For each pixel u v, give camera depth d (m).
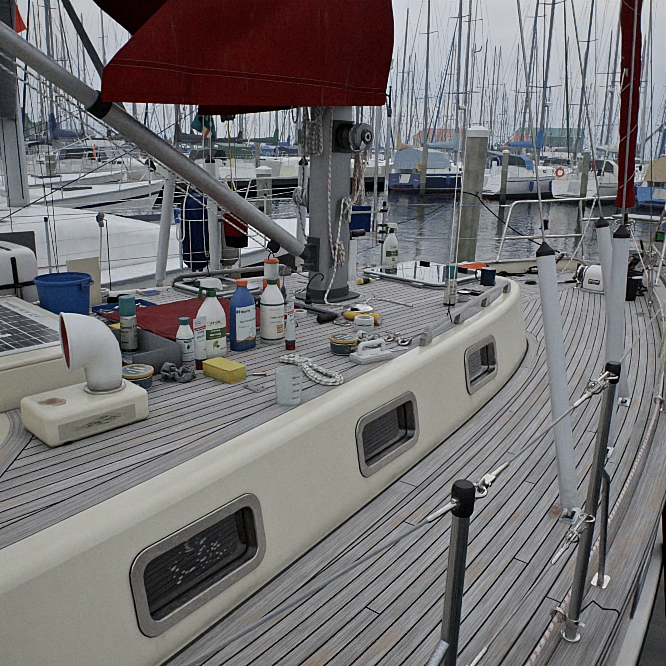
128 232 6.336
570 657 1.315
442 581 1.573
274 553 1.581
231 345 2.247
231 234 3.385
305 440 1.687
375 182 4.954
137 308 2.669
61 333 1.617
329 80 2.440
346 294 3.100
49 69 1.936
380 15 2.559
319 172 2.861
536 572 1.614
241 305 2.202
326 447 1.761
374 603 1.491
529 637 1.392
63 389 1.625
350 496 1.852
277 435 1.612
